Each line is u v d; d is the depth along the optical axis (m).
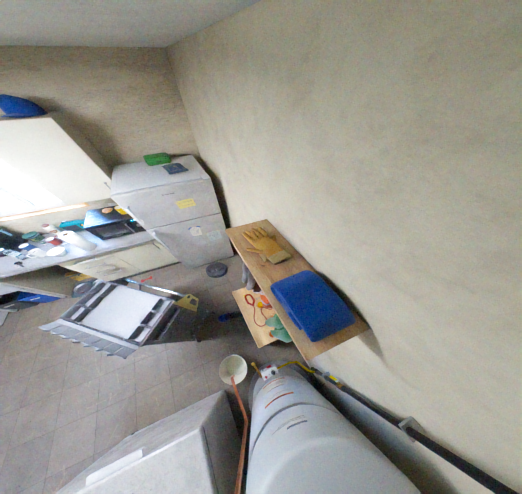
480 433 0.335
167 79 1.231
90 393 1.546
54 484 1.209
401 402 0.529
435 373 0.366
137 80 1.182
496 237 0.201
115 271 2.091
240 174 0.911
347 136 0.304
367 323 0.502
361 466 0.469
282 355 1.737
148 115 1.360
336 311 0.485
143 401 1.506
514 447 0.289
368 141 0.277
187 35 0.696
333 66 0.273
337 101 0.292
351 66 0.252
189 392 1.545
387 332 0.442
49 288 1.983
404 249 0.304
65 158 1.184
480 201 0.199
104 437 1.361
